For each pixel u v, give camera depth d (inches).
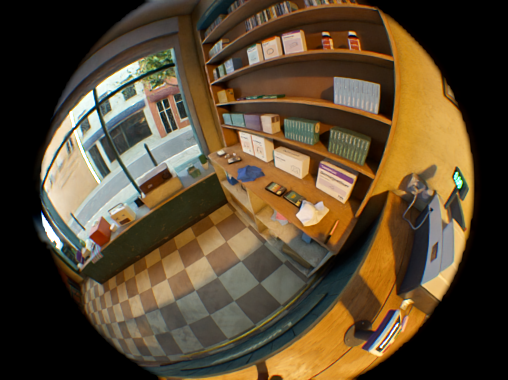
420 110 5.93
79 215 95.17
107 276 30.52
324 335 5.66
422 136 7.62
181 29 23.32
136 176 133.04
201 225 63.77
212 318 29.63
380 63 6.37
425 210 8.26
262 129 33.10
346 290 8.88
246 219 58.74
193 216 62.61
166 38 21.90
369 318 5.05
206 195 62.52
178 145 182.97
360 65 9.96
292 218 24.11
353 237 30.34
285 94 25.33
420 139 8.20
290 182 31.73
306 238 32.30
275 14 8.54
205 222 64.99
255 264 46.07
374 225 19.29
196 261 48.72
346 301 7.91
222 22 14.14
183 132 257.26
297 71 19.30
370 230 20.25
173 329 22.67
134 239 43.26
